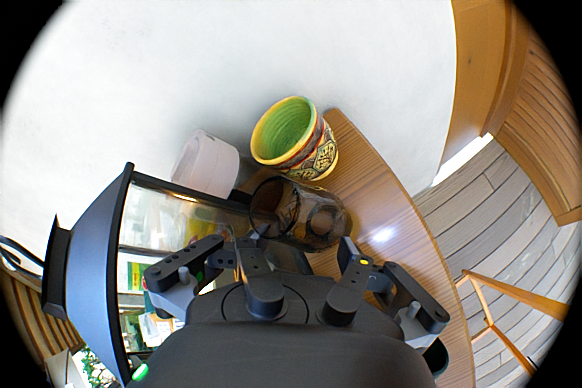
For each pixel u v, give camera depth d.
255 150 0.200
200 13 0.095
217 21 0.110
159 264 0.063
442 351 0.071
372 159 0.196
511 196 0.465
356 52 0.180
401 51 0.179
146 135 0.189
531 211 0.335
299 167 0.184
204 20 0.104
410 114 0.314
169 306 0.053
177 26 0.097
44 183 0.109
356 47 0.173
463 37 0.155
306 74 0.200
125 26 0.063
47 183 0.115
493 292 0.430
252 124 0.247
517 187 0.434
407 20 0.128
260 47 0.153
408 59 0.192
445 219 0.754
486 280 0.329
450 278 0.114
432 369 0.064
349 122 0.229
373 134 0.345
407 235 0.153
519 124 0.295
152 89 0.144
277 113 0.208
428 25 0.127
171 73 0.140
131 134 0.175
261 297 0.050
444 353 0.067
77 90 0.077
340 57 0.185
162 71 0.133
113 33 0.060
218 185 0.174
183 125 0.205
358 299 0.053
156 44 0.102
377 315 0.053
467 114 0.439
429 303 0.055
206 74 0.160
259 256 0.081
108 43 0.065
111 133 0.155
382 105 0.278
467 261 0.607
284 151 0.249
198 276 0.079
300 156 0.169
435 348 0.081
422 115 0.324
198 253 0.081
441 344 0.078
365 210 0.188
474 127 0.545
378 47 0.174
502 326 0.288
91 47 0.052
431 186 0.845
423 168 0.601
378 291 0.093
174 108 0.179
